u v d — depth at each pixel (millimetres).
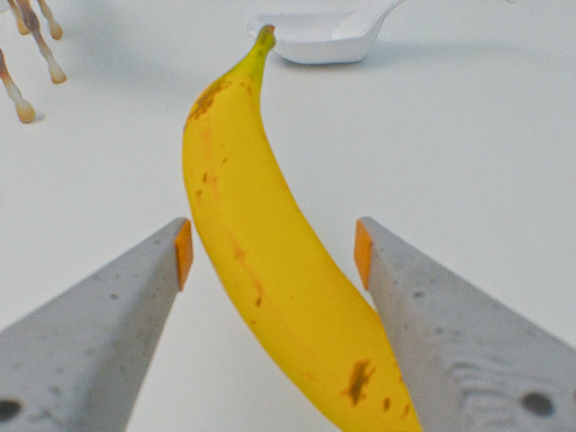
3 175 221
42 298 170
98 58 302
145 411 141
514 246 184
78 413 54
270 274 111
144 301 84
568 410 51
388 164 220
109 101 264
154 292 91
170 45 311
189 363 152
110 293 81
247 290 112
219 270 118
